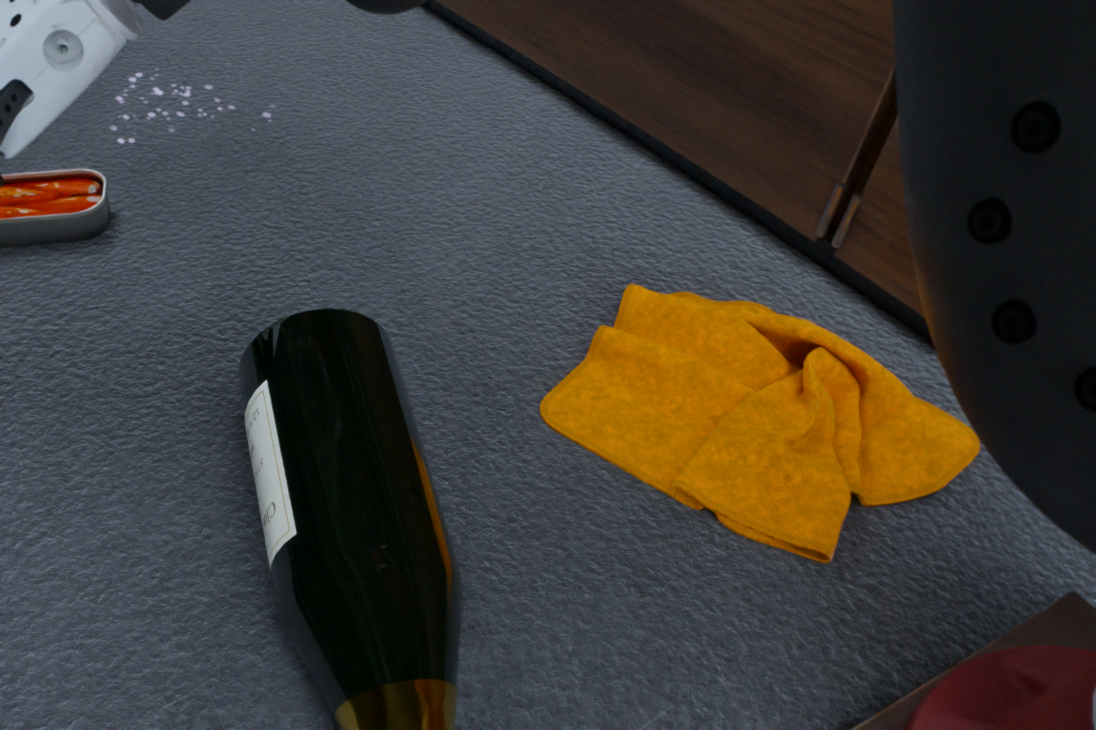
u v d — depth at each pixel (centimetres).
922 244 13.8
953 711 40.4
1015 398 12.7
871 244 59.5
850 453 51.4
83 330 60.7
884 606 46.8
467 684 43.9
